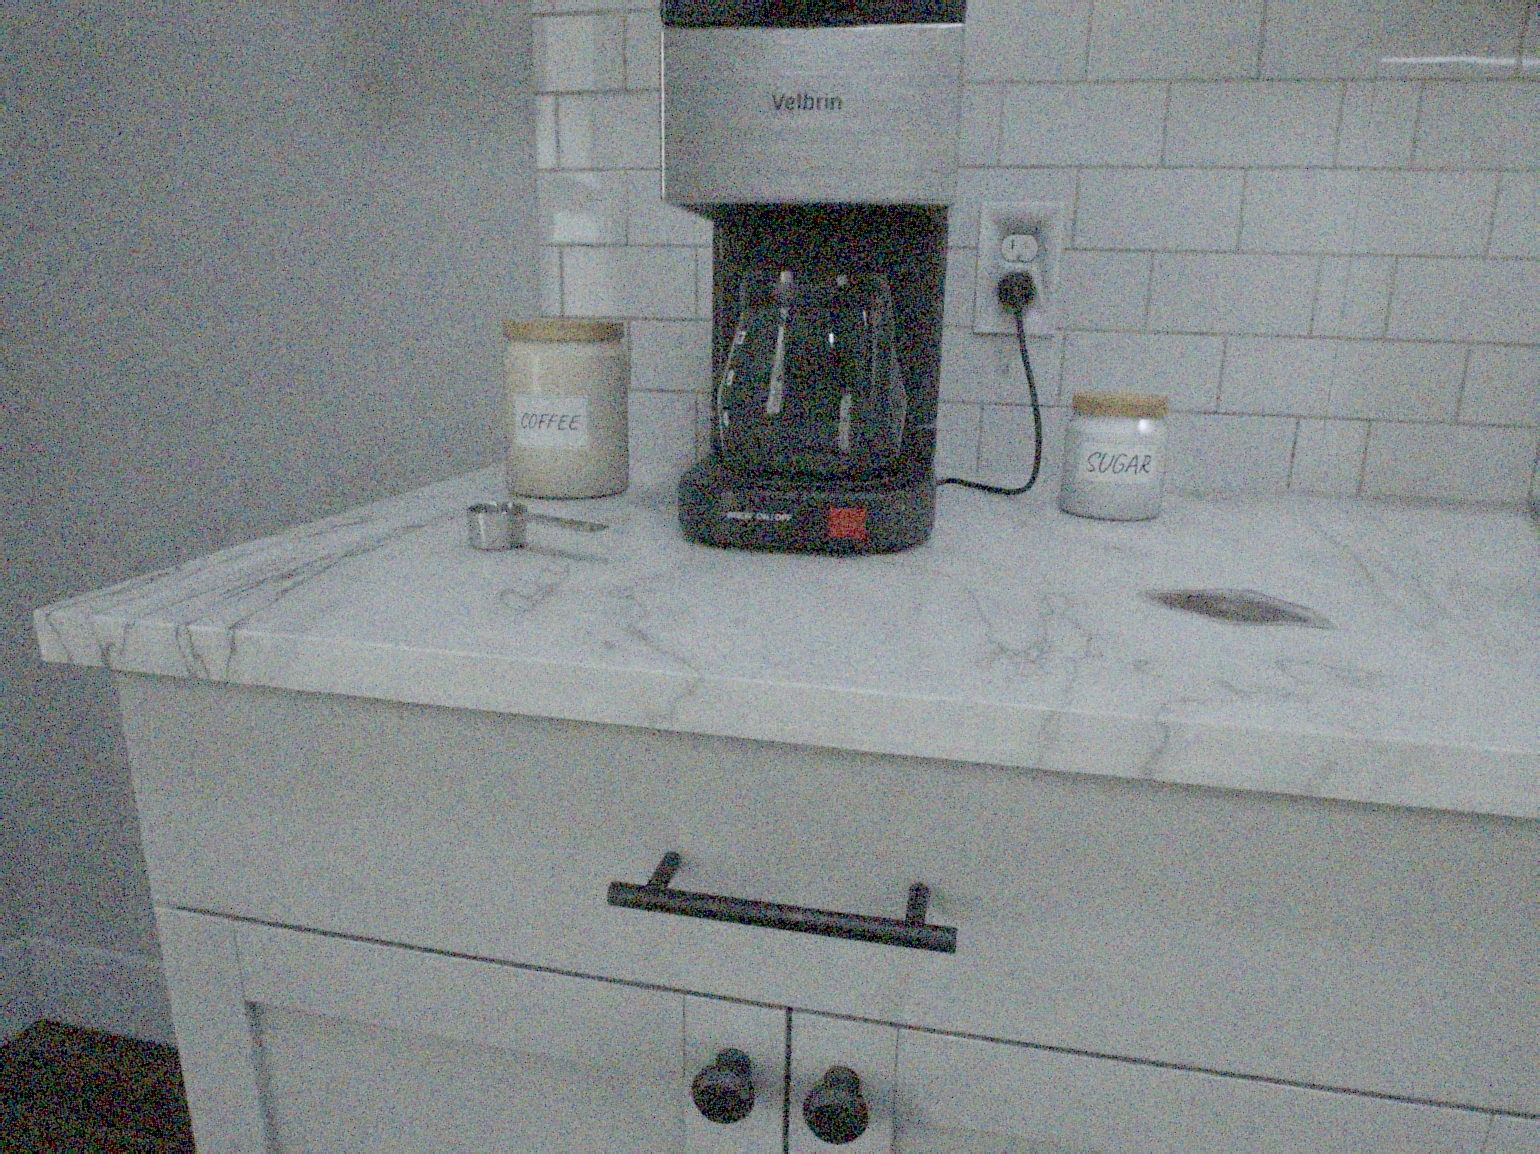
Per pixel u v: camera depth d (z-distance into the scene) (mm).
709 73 629
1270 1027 484
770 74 625
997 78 947
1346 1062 480
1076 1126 520
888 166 629
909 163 627
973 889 498
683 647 510
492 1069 602
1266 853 463
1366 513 895
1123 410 816
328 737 556
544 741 528
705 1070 529
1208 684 472
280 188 1132
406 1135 631
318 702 552
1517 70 859
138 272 1197
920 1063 530
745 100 631
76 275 1216
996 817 486
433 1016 591
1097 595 617
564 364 850
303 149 1115
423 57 1062
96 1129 1334
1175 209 944
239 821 585
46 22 1141
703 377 1078
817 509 687
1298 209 922
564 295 1087
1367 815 449
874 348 646
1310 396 960
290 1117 649
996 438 1031
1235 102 911
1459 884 448
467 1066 606
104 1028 1515
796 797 506
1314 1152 496
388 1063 619
